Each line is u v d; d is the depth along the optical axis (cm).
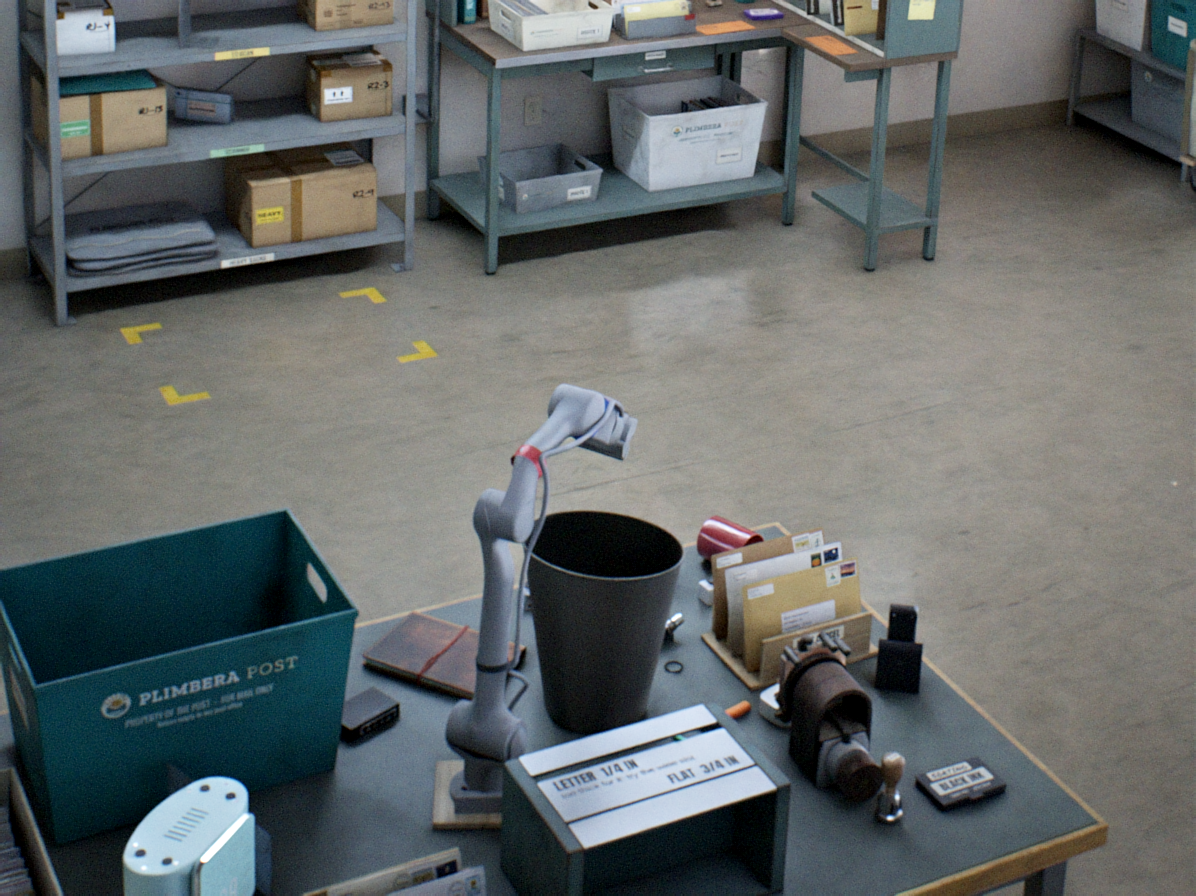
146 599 337.3
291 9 705.2
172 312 669.9
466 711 319.7
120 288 685.1
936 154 731.3
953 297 713.7
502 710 318.8
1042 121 891.6
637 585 331.4
